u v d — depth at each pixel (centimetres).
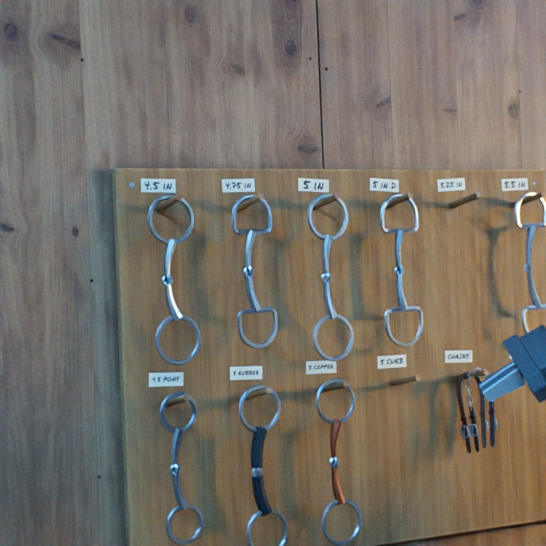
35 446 187.5
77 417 190.5
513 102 230.1
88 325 191.7
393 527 213.5
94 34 193.4
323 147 211.5
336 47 213.2
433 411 217.9
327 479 207.9
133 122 195.9
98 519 191.6
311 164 210.4
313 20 211.3
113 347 193.4
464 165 224.8
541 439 228.4
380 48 217.2
